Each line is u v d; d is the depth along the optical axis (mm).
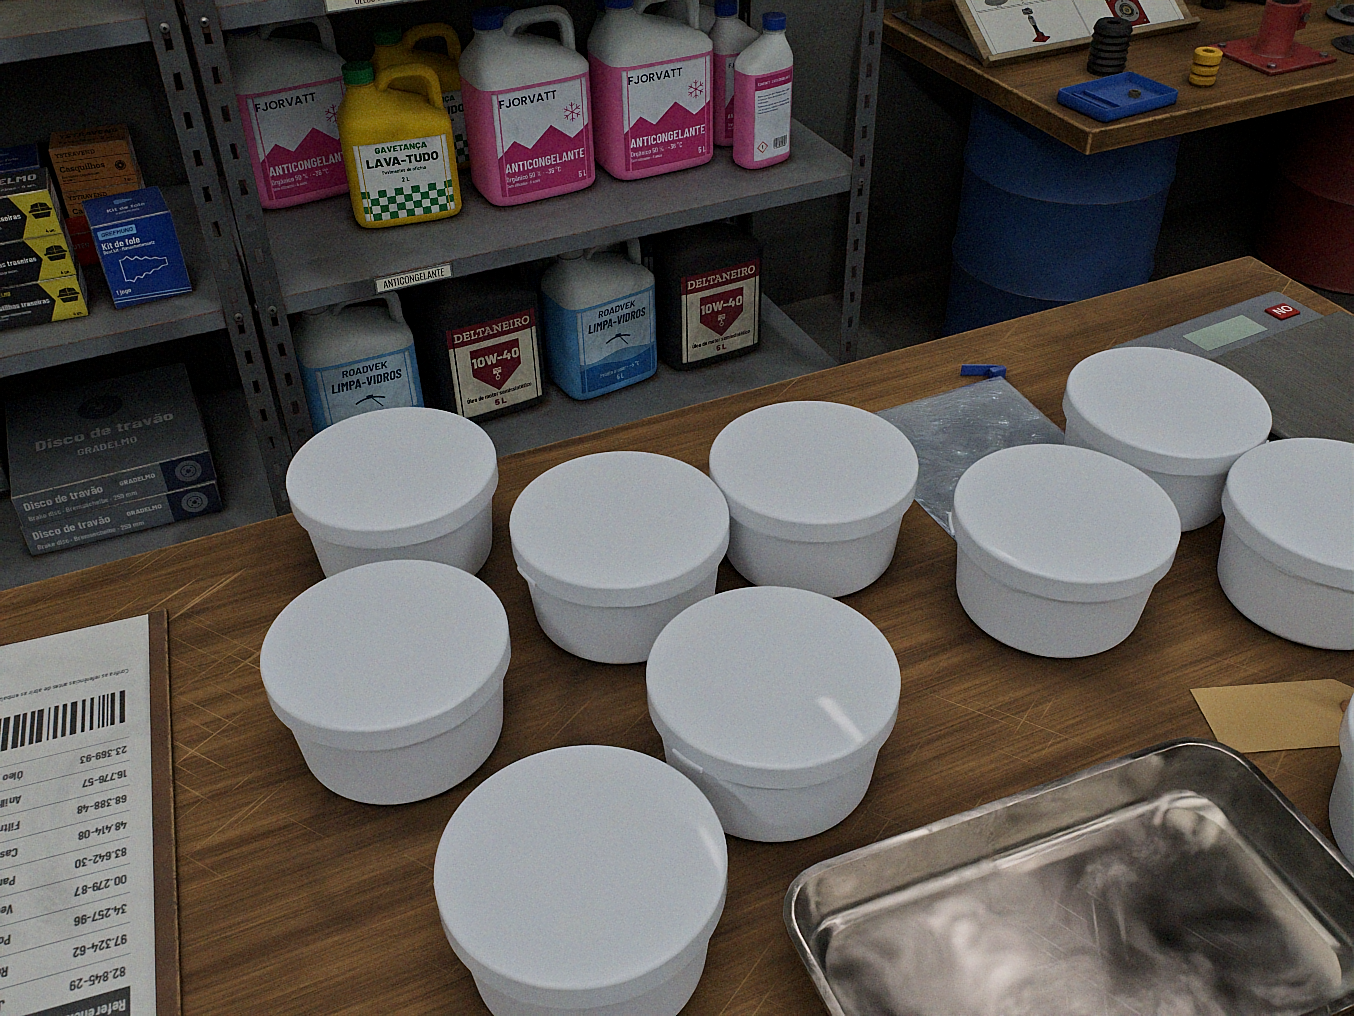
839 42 2527
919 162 2773
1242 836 606
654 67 2015
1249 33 2335
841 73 2568
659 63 2015
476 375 2217
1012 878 592
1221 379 796
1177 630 721
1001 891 586
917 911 579
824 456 738
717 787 589
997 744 658
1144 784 618
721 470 732
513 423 2279
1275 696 679
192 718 682
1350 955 556
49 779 646
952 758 651
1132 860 598
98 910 585
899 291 2875
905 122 2699
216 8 1585
